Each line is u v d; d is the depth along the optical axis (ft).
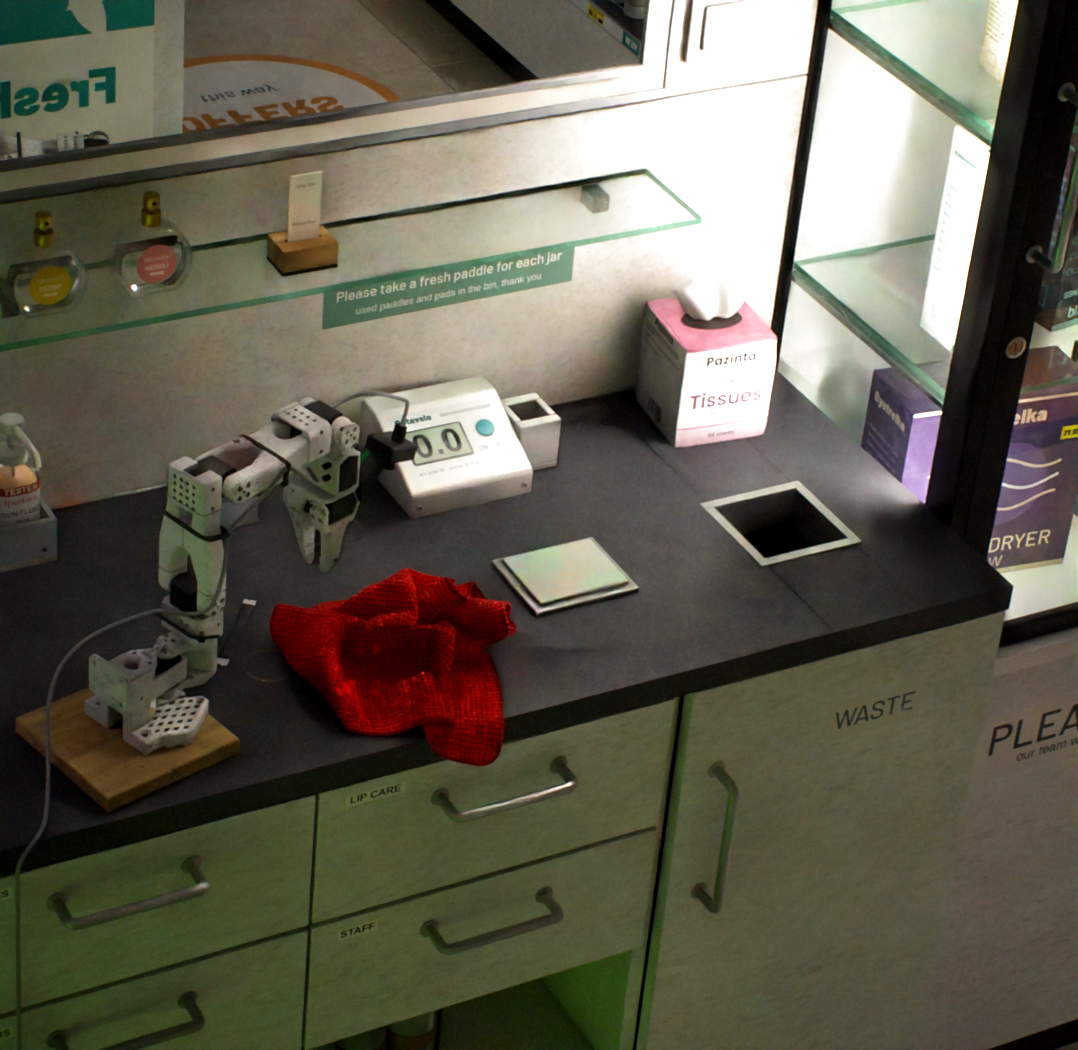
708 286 10.666
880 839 10.541
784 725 9.967
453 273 10.357
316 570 9.878
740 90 10.561
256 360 10.139
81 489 10.064
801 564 10.158
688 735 9.762
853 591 10.048
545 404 10.517
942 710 10.335
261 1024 9.481
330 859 9.246
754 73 10.552
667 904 10.155
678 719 11.650
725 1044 10.721
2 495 9.608
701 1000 10.521
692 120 10.525
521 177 10.285
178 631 8.984
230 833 8.979
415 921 9.582
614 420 10.846
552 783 9.559
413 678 9.324
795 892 10.463
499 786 9.446
